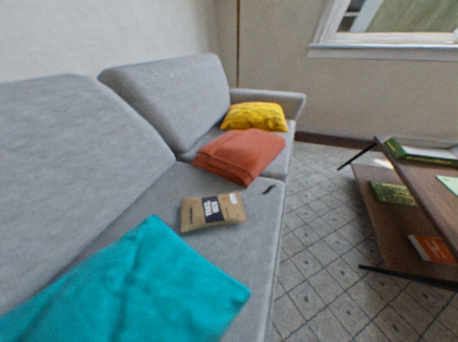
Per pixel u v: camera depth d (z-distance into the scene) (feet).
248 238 1.284
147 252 0.941
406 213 2.387
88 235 1.116
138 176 1.406
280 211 1.512
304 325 1.742
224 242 1.258
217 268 0.992
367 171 3.139
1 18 1.013
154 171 1.585
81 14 1.355
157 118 1.491
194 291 0.802
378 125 4.514
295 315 1.805
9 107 0.722
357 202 3.055
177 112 1.675
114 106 1.121
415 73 3.230
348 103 4.152
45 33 1.203
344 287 2.010
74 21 1.329
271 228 1.353
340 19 2.920
